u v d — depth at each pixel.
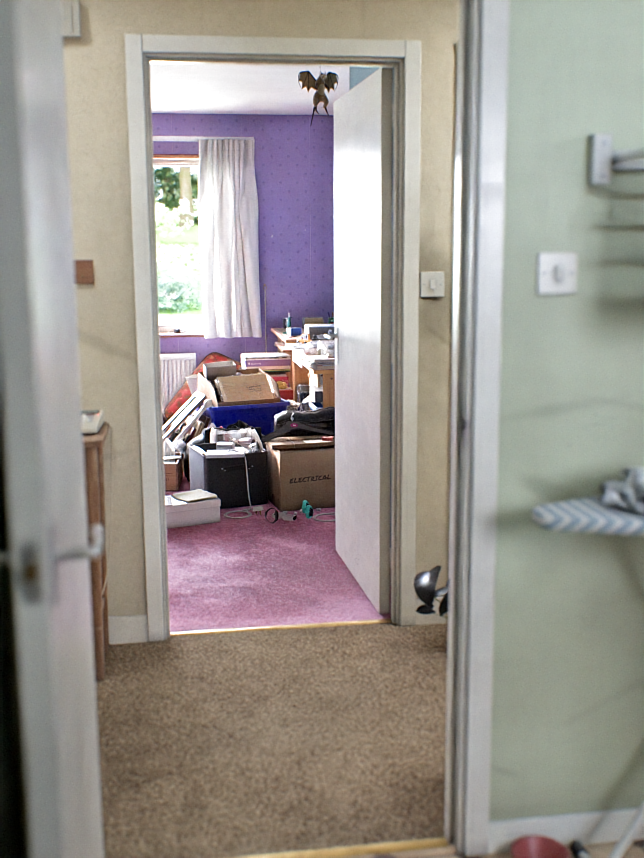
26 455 1.148
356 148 3.834
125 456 3.412
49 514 1.219
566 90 2.011
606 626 2.233
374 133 3.545
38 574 1.174
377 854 2.281
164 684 3.183
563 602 2.208
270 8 3.229
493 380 2.079
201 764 2.686
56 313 1.450
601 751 2.287
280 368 7.126
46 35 1.468
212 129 7.590
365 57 3.300
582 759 2.283
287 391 6.893
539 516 1.943
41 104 1.335
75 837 1.421
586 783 2.296
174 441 6.112
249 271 7.675
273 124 7.650
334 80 5.691
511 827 2.277
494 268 2.038
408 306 3.452
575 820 2.299
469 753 2.222
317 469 5.284
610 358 2.124
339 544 4.475
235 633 3.602
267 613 3.806
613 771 2.301
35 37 1.285
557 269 2.056
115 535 3.455
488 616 2.171
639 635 2.250
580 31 1.995
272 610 3.838
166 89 6.413
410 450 3.543
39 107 1.303
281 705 3.030
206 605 3.897
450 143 3.390
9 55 1.072
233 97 6.769
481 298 2.045
